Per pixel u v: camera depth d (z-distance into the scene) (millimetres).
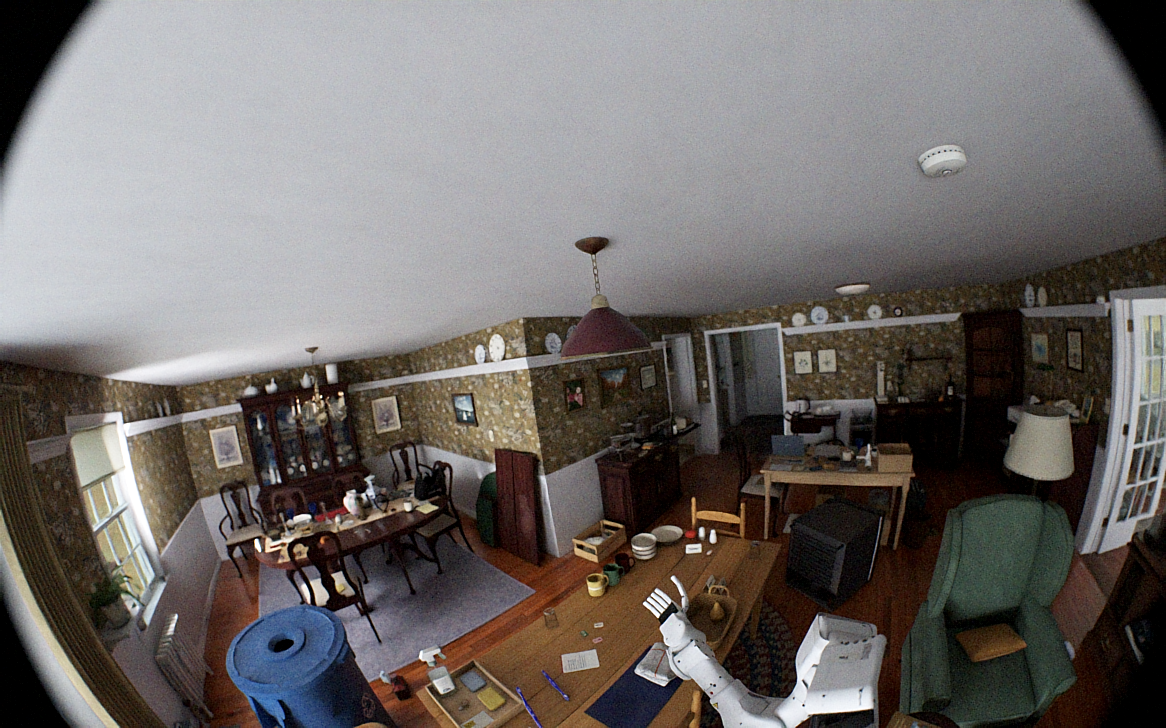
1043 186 320
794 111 431
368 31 202
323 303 1245
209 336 1099
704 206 914
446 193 654
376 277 1111
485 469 3857
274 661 760
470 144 496
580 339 1097
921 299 3228
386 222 712
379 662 1669
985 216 681
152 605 716
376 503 2802
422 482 3071
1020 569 608
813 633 490
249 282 746
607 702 892
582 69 355
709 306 4048
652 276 1920
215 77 135
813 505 3244
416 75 301
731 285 2499
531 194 743
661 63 347
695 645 690
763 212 962
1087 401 767
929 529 2052
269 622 992
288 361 2895
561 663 1116
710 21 259
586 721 815
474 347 3628
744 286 2596
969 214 709
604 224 1013
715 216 1001
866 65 268
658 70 362
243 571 2410
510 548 3332
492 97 387
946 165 418
